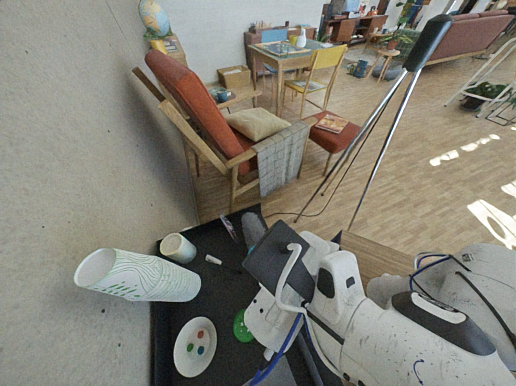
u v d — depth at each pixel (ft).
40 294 0.700
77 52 1.551
